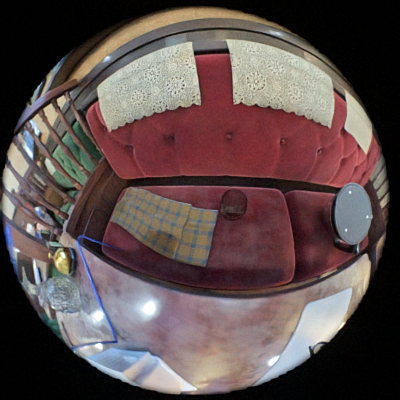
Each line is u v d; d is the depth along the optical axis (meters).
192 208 0.417
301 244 0.288
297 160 0.290
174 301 0.109
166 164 0.426
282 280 0.240
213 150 0.348
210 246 0.335
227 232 0.357
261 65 0.110
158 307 0.105
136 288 0.121
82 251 0.161
